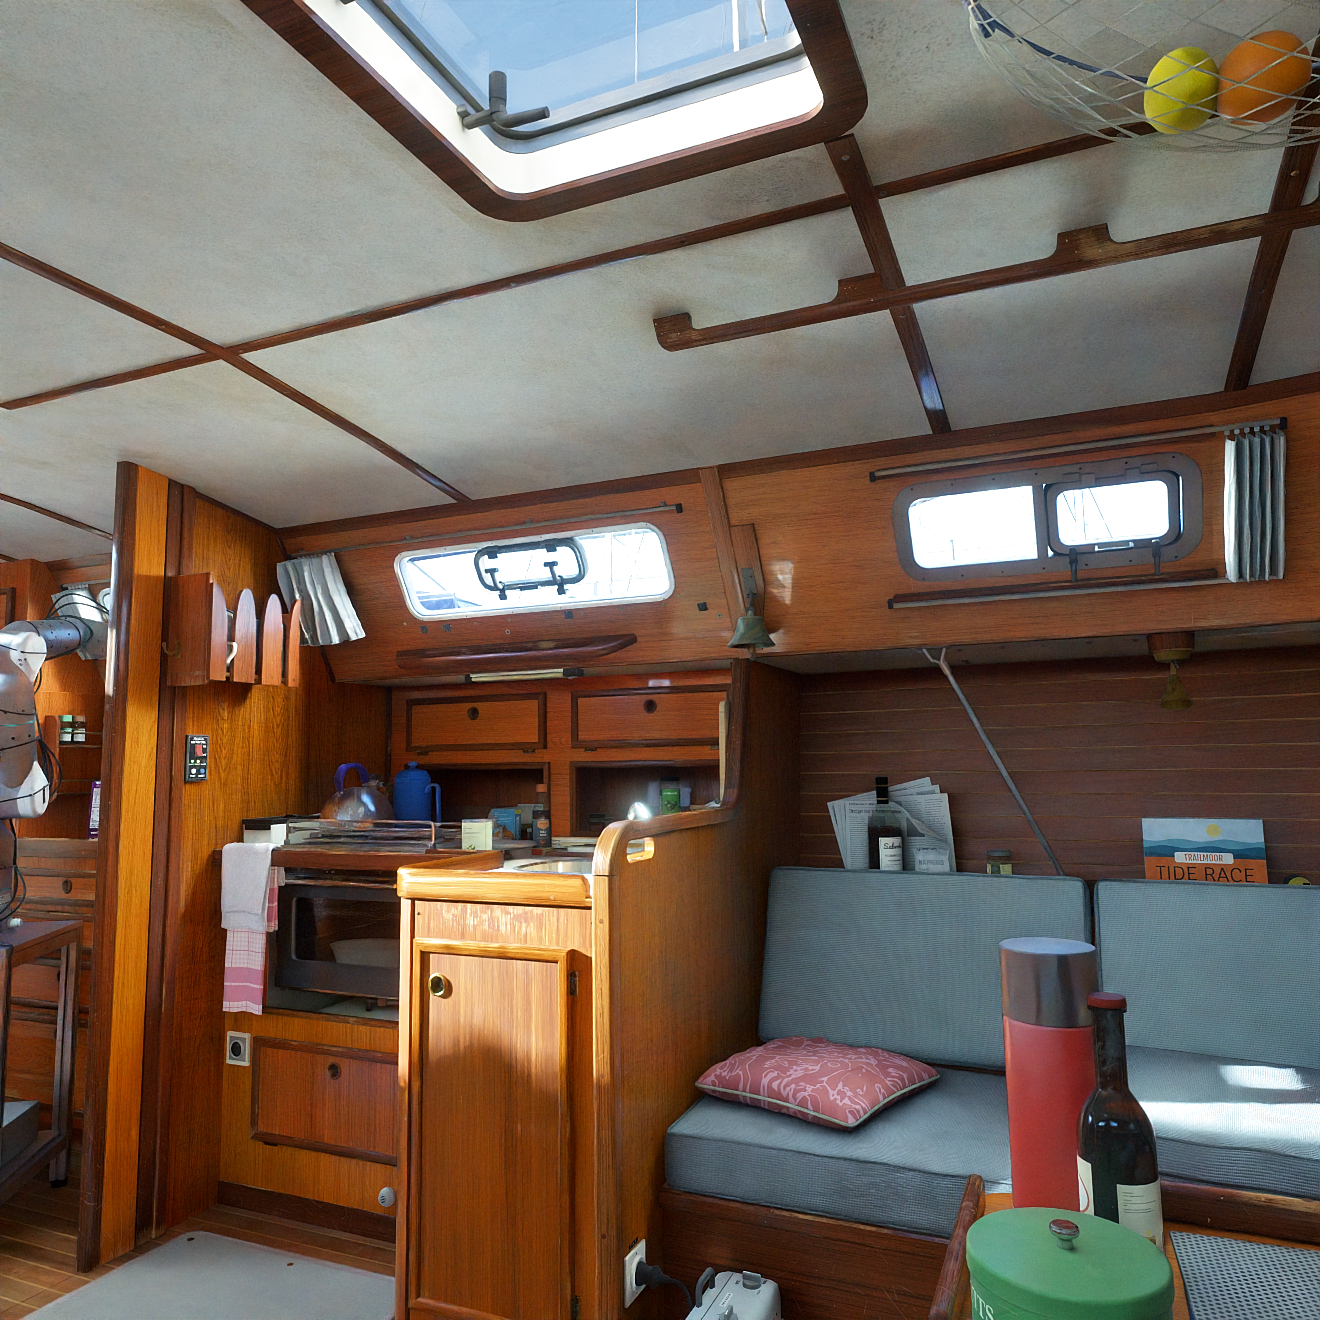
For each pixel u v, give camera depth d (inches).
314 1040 99.21
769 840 106.10
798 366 75.20
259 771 110.70
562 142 54.27
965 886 93.90
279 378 79.31
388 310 68.46
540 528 102.91
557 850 110.38
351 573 114.33
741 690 100.44
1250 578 80.14
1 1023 92.75
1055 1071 33.31
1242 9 42.19
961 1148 69.72
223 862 102.48
